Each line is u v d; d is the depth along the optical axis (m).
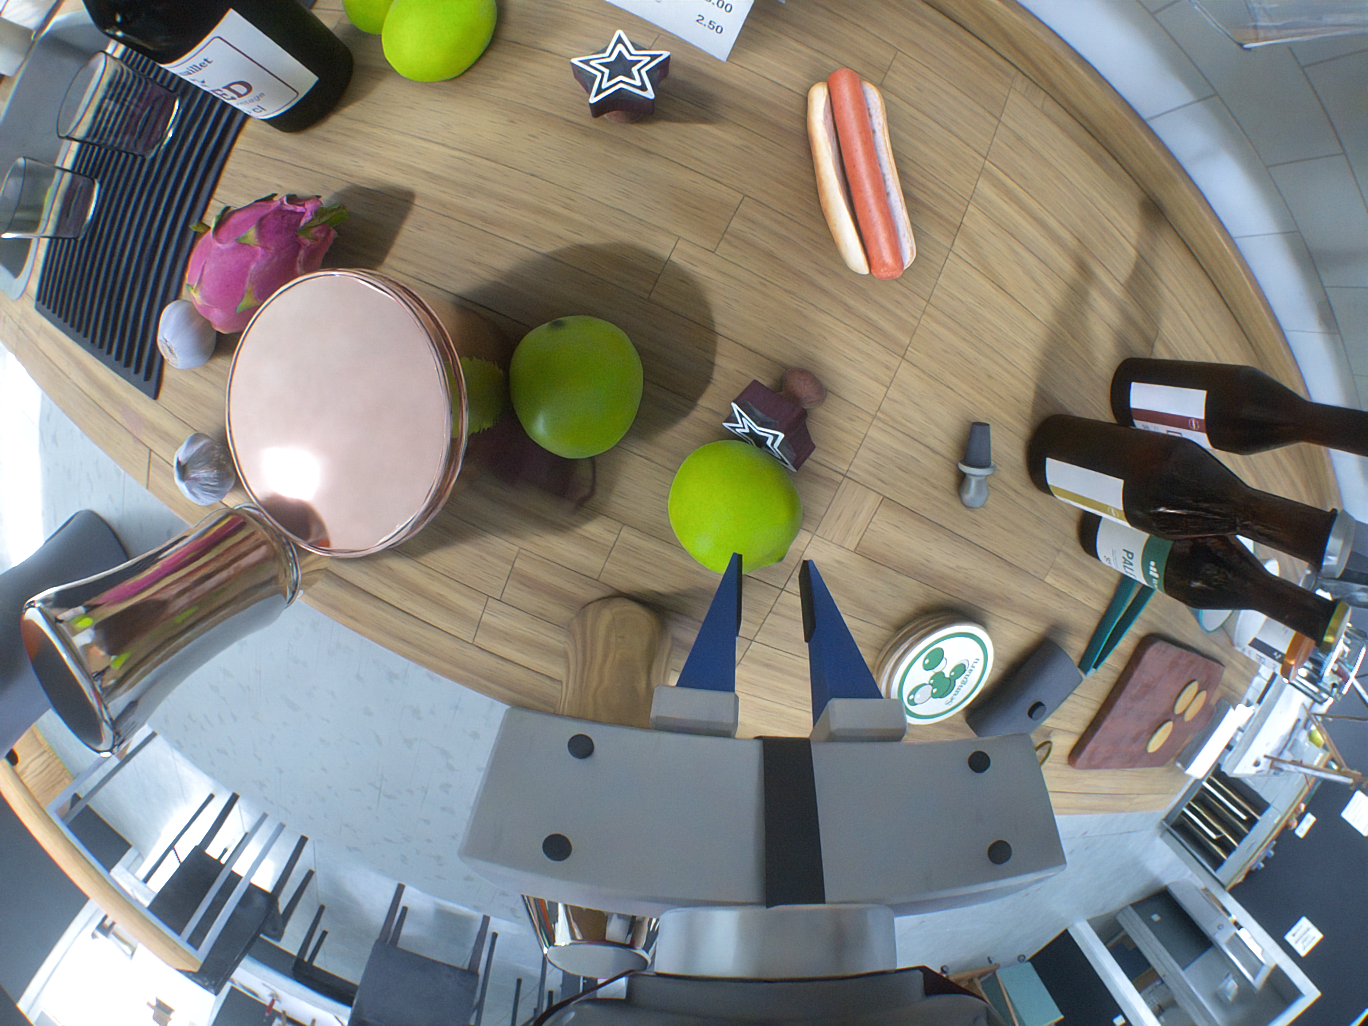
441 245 0.253
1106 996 1.580
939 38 0.244
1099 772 0.419
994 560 0.328
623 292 0.269
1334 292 0.176
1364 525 0.326
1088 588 0.347
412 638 0.301
